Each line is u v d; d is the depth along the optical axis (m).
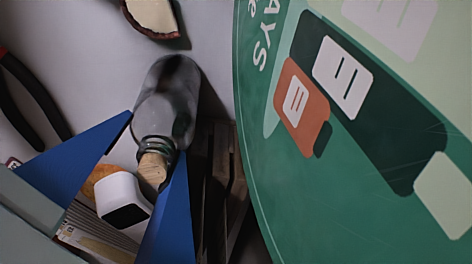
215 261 0.213
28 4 0.184
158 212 0.135
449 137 0.060
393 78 0.076
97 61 0.216
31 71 0.217
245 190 0.212
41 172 0.096
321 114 0.108
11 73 0.207
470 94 0.055
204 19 0.202
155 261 0.107
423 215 0.067
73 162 0.111
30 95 0.230
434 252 0.063
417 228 0.068
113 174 0.272
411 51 0.069
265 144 0.153
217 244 0.216
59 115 0.238
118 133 0.147
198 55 0.219
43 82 0.224
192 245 0.128
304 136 0.119
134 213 0.275
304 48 0.116
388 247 0.077
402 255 0.072
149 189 0.306
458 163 0.058
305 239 0.119
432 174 0.065
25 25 0.193
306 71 0.116
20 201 0.080
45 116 0.245
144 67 0.222
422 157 0.068
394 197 0.076
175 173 0.157
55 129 0.242
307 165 0.117
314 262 0.113
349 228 0.094
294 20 0.121
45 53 0.209
